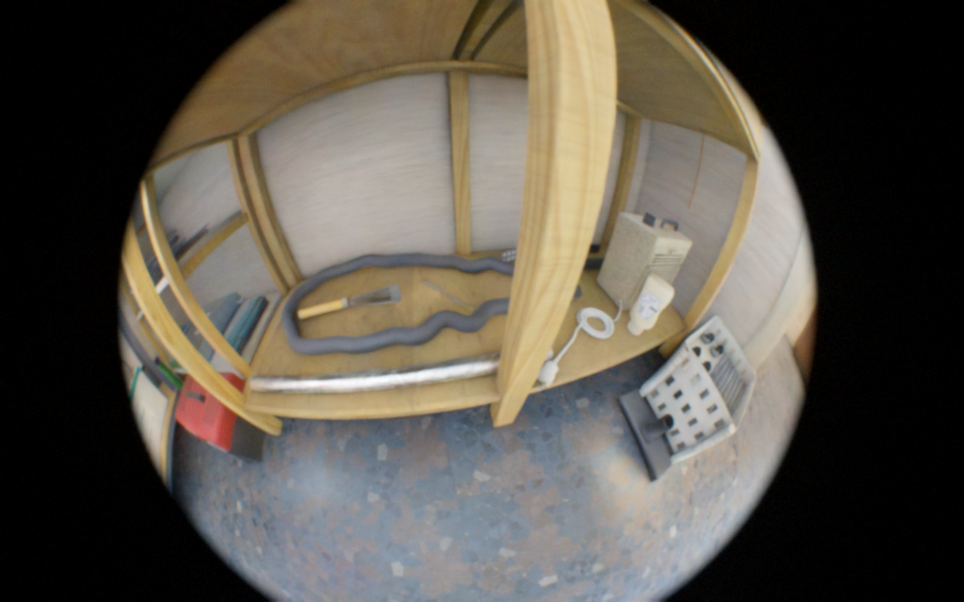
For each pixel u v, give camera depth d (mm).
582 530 224
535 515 273
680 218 464
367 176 480
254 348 432
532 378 274
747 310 233
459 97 349
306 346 365
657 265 398
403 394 337
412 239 644
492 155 507
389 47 158
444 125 429
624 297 442
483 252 677
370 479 327
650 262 357
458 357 393
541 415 438
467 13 85
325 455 349
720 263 266
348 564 157
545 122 91
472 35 145
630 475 289
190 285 413
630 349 381
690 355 291
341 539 204
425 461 369
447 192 564
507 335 249
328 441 376
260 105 146
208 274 447
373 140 416
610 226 693
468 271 578
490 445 396
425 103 376
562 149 91
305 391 303
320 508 248
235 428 239
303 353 370
